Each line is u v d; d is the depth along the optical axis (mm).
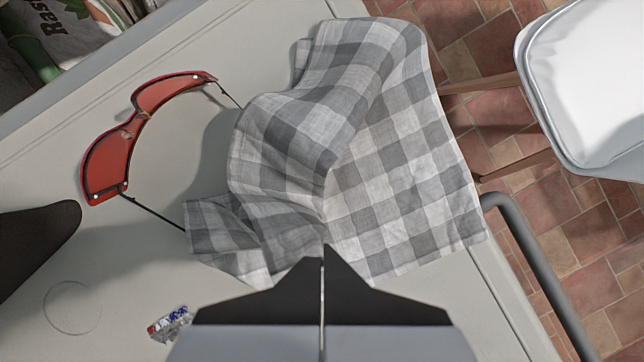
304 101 203
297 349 67
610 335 1210
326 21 245
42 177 271
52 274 283
